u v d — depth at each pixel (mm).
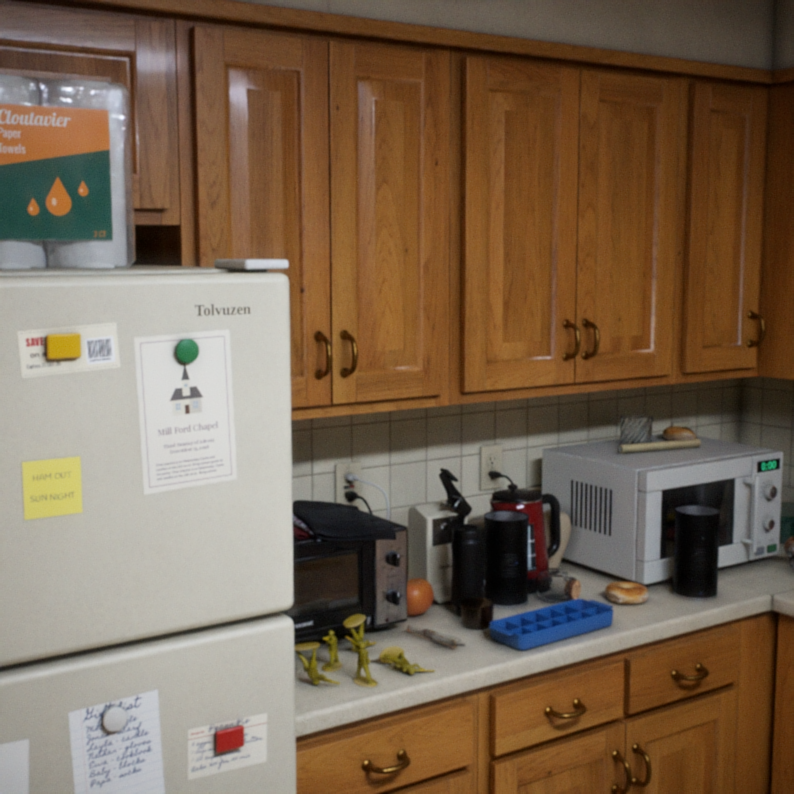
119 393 1512
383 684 2084
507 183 2458
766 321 2977
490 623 2315
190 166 2075
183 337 1553
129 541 1542
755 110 2866
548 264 2553
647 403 3216
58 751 1518
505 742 2216
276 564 1672
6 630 1462
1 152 1655
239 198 2119
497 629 2277
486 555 2538
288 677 1705
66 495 1486
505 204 2461
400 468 2769
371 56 2236
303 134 2173
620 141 2626
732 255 2879
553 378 2589
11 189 1668
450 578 2601
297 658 2218
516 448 2966
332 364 2263
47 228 1699
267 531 1658
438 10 2300
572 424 3067
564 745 2307
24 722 1488
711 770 2585
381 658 2172
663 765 2482
